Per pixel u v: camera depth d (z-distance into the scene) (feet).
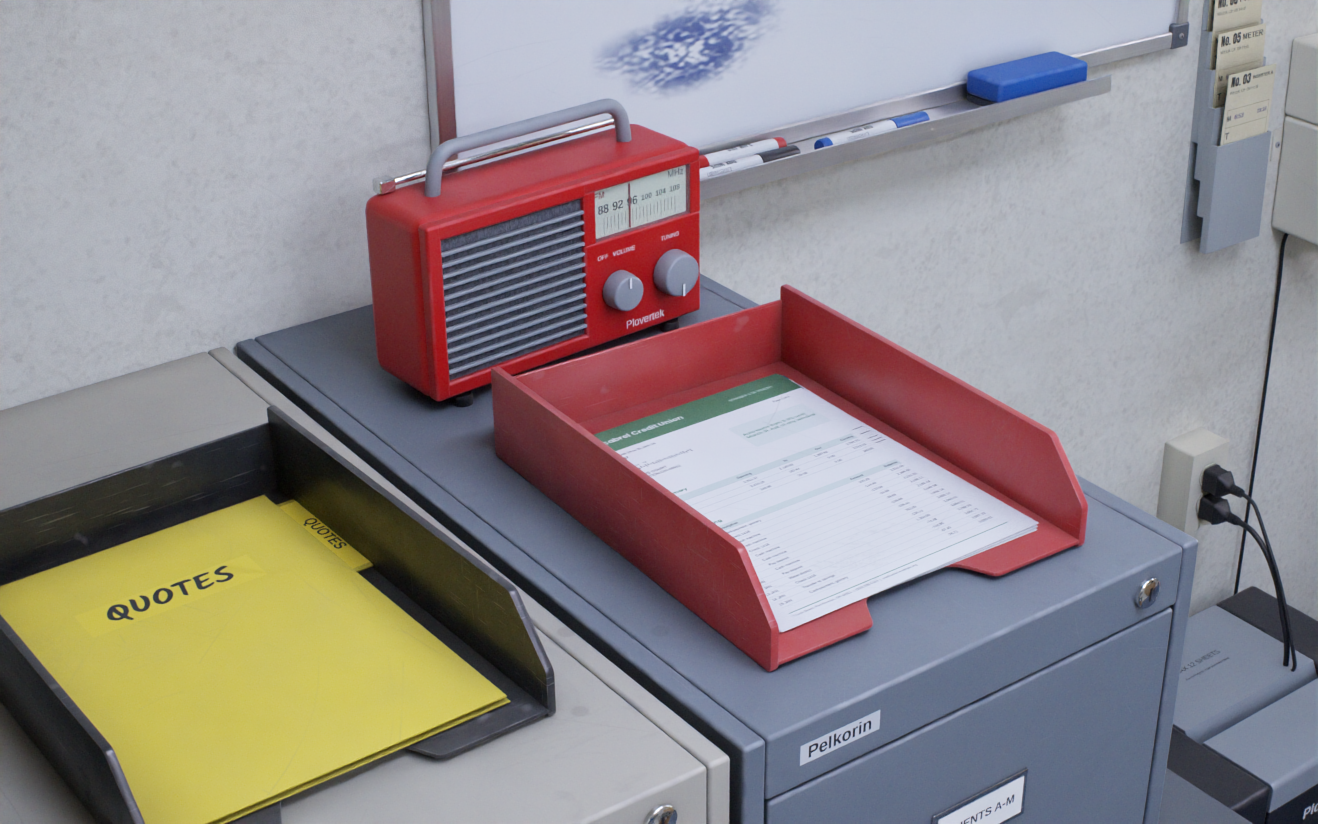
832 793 3.859
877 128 6.044
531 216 4.820
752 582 3.835
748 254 6.210
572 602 4.101
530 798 3.529
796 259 6.340
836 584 4.098
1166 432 7.905
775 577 4.125
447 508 4.446
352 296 5.408
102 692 3.734
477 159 4.937
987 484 4.474
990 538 4.255
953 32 6.322
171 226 5.003
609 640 3.978
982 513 4.349
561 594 4.128
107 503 4.216
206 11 4.835
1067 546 4.242
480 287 4.781
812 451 4.607
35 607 3.999
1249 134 7.297
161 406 4.902
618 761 3.625
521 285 4.862
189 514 4.358
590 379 4.724
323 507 4.298
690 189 5.113
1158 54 7.015
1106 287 7.329
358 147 5.242
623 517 4.205
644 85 5.678
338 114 5.168
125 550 4.198
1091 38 6.719
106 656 3.843
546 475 4.462
